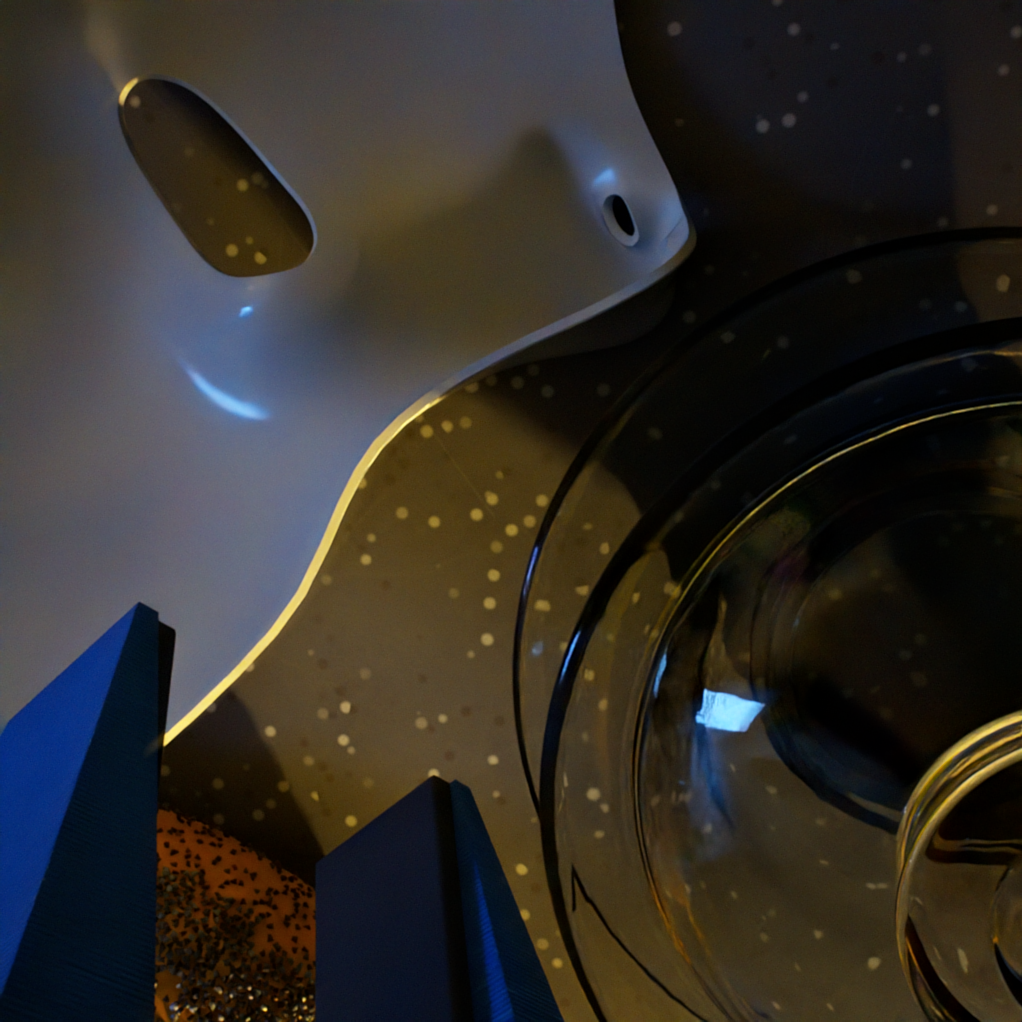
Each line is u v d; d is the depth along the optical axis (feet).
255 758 0.754
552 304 0.659
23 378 0.672
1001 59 0.633
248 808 0.760
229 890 0.679
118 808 0.251
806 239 0.660
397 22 0.662
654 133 0.662
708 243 0.667
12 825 0.261
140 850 0.247
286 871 0.727
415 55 0.660
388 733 0.739
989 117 0.638
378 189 0.635
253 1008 0.650
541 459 0.699
